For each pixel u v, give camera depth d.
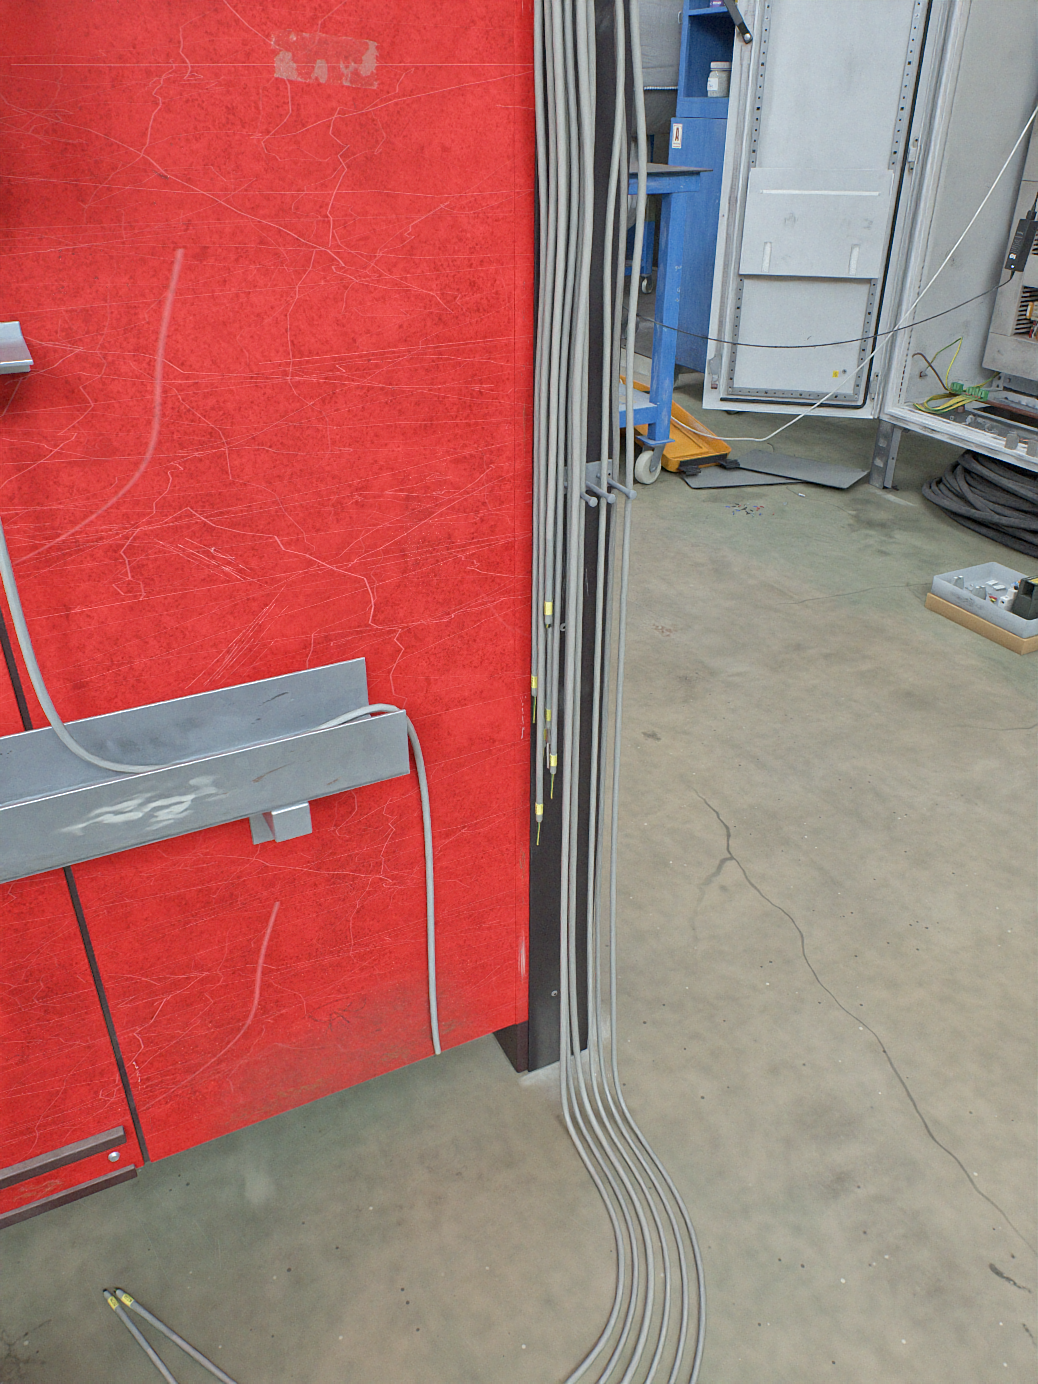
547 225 0.784
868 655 2.216
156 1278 1.056
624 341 4.615
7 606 0.758
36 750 0.801
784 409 3.116
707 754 1.887
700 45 3.664
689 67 3.682
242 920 0.981
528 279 0.822
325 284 0.757
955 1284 1.049
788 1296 1.038
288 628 0.866
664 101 4.034
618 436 0.891
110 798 0.740
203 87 0.669
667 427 3.109
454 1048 1.308
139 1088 1.017
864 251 2.818
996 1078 1.267
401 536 0.875
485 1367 0.981
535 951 1.181
